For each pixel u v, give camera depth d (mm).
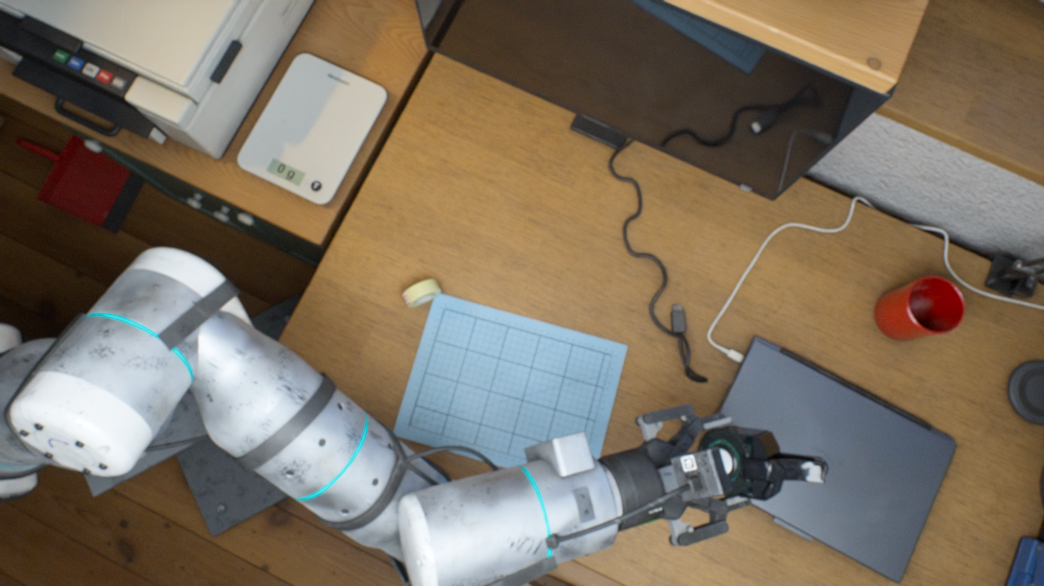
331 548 1730
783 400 1046
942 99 912
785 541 1028
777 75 723
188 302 603
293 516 1745
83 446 527
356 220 1124
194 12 1012
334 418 661
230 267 1869
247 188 1156
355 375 1076
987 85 916
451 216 1125
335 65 1198
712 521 751
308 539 1734
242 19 1048
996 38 929
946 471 1047
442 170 1140
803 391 1048
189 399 1193
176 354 585
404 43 1206
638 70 833
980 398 1068
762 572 1020
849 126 747
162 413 577
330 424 655
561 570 1285
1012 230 1099
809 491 1020
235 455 641
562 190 1133
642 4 716
